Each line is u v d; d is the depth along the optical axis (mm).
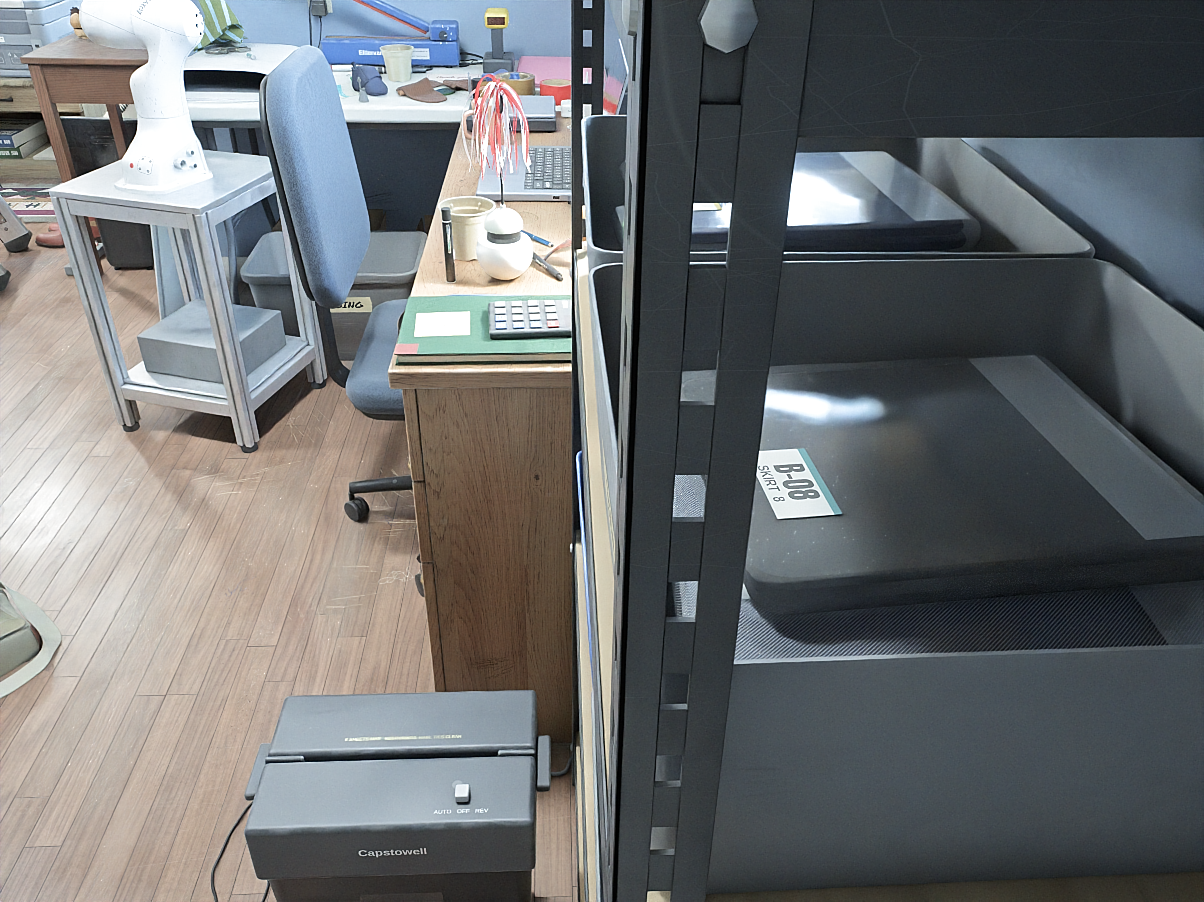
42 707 1783
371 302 2813
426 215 3312
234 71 2833
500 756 1209
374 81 2613
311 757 1206
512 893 1205
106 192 2221
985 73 217
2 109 4136
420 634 1956
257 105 2526
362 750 1209
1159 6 211
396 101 2579
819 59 214
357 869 1154
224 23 2760
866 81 217
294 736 1225
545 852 1548
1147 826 453
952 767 415
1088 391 735
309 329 2678
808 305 723
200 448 2515
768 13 205
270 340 2604
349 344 2897
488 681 1641
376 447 2533
